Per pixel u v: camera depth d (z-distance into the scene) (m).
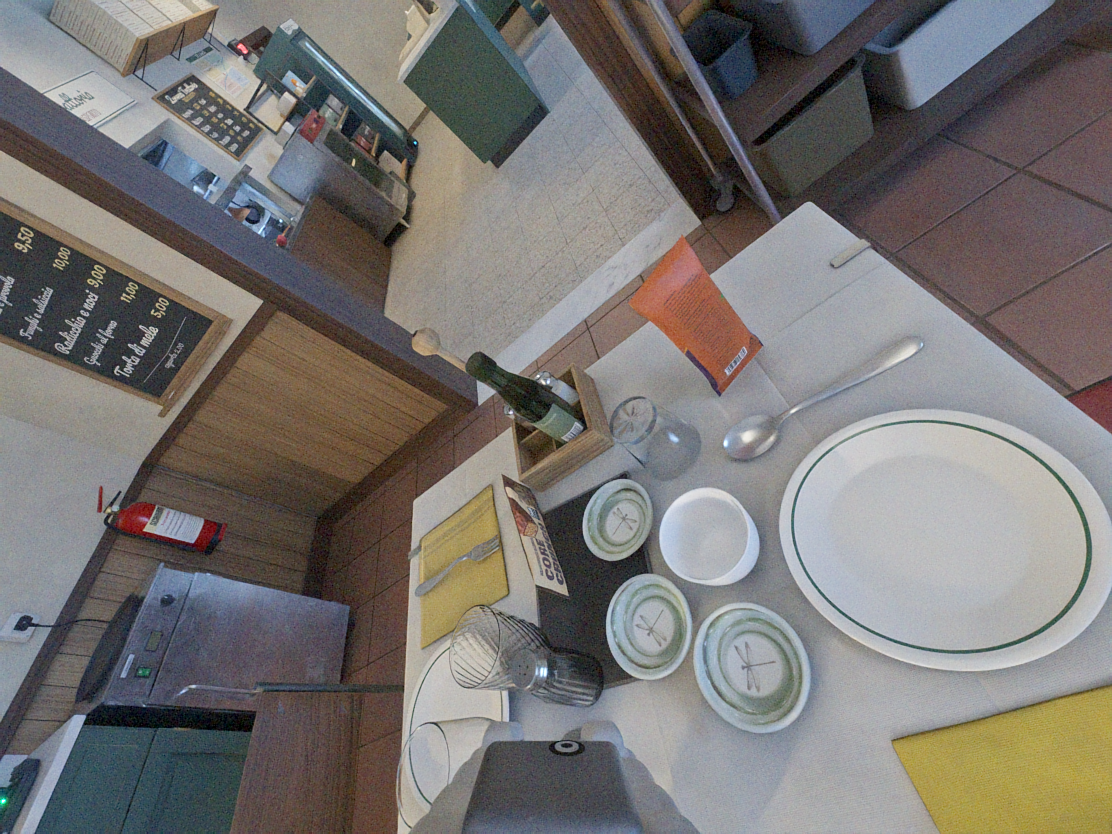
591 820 0.082
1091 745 0.279
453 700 0.628
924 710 0.334
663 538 0.467
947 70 1.194
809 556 0.413
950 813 0.303
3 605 1.768
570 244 2.517
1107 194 1.020
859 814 0.333
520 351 2.375
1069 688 0.295
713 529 0.488
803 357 0.514
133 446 2.308
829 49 1.092
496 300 2.825
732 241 1.719
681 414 0.591
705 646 0.435
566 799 0.087
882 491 0.403
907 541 0.377
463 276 3.358
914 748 0.326
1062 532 0.318
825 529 0.419
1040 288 1.028
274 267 1.858
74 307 1.765
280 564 2.607
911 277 1.226
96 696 1.562
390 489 2.676
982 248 1.142
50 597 1.872
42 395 2.033
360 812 1.715
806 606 0.409
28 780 1.344
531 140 3.652
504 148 3.792
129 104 3.697
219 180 5.043
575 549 0.606
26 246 1.595
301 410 2.293
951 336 0.426
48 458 2.111
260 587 2.024
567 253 2.496
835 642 0.385
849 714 0.360
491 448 0.840
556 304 2.345
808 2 1.035
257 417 2.286
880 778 0.333
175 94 4.203
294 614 2.065
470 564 0.735
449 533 0.809
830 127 1.269
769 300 0.577
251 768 0.818
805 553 0.415
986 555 0.342
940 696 0.331
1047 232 1.065
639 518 0.551
